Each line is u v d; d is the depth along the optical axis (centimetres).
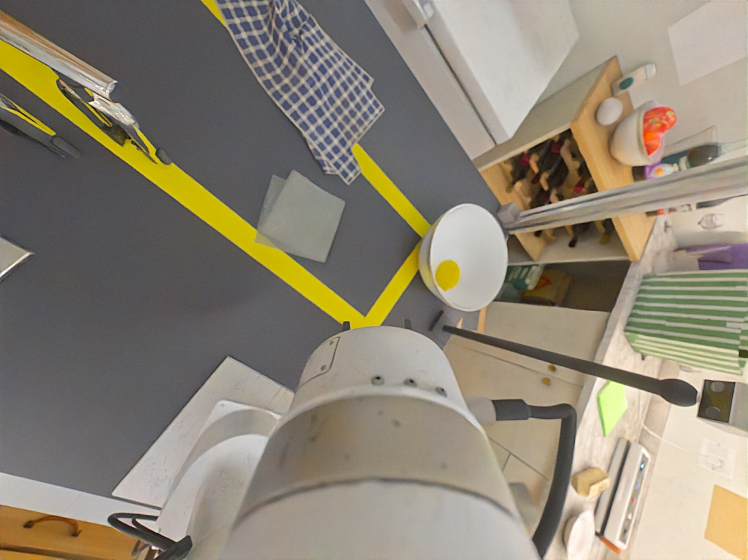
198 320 35.4
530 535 78.7
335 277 44.7
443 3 59.2
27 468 28.6
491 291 51.4
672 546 91.6
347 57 44.3
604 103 81.3
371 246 47.8
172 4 33.1
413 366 9.3
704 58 81.0
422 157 52.8
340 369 9.2
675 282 99.1
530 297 181.6
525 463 94.3
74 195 29.5
